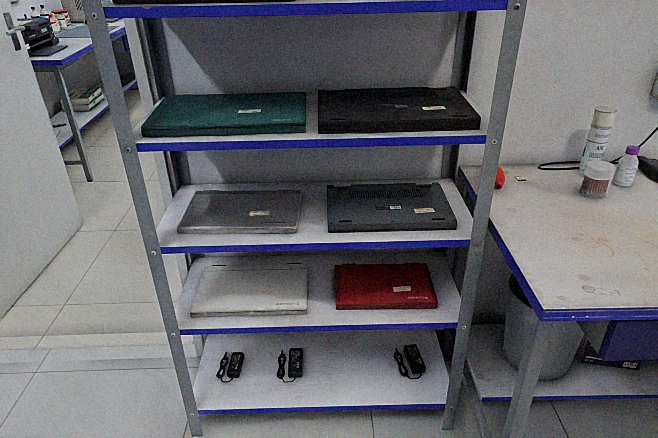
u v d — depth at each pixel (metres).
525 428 1.584
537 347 1.038
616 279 1.007
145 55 1.311
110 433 1.597
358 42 1.303
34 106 2.296
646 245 1.108
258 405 1.530
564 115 1.415
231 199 1.372
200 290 1.455
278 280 1.489
